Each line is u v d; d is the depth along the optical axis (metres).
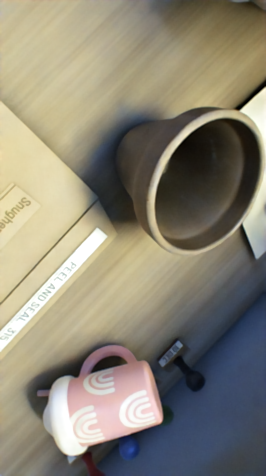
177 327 0.491
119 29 0.258
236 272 0.502
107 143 0.298
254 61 0.337
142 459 0.544
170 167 0.332
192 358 0.557
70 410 0.339
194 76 0.311
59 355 0.393
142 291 0.414
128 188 0.278
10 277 0.292
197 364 0.582
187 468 0.502
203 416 0.531
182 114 0.228
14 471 0.456
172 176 0.331
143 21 0.265
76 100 0.267
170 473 0.511
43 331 0.363
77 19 0.241
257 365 0.530
